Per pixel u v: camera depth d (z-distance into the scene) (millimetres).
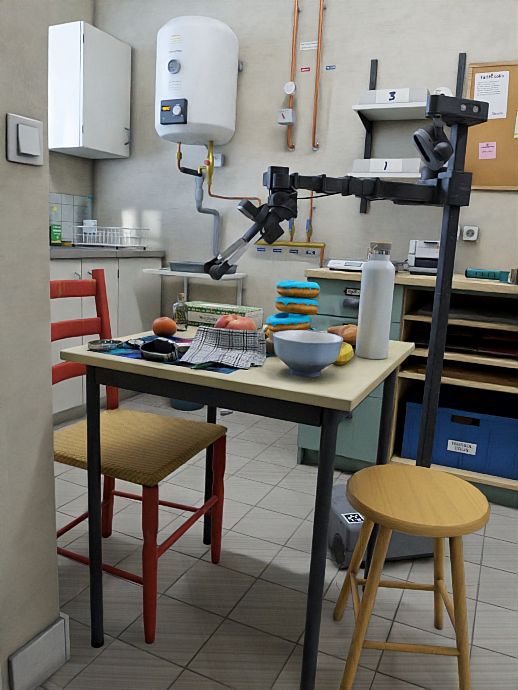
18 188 988
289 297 1231
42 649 1168
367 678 1248
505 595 1580
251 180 3078
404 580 1640
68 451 1350
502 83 2468
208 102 2709
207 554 1727
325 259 2966
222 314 1498
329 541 1769
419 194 1616
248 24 2948
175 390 1088
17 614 1110
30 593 1138
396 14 2625
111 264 2954
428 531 1075
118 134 3244
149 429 1537
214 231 3174
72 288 1558
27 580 1126
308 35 2821
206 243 3259
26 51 961
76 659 1258
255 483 2258
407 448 2311
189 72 2666
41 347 1088
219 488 1625
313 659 1047
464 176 1584
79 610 1430
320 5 2720
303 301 1170
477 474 2186
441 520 1099
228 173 3132
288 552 1762
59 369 1501
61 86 2989
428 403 1728
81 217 3486
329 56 2792
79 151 3184
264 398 1007
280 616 1452
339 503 1774
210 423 1615
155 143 3306
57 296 1511
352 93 2773
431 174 1665
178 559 1691
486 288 1997
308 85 2861
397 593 1573
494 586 1622
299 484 2270
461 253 2669
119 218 3500
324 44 2794
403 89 2432
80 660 1256
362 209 2828
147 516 1252
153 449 1394
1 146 943
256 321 1536
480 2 2464
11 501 1063
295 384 972
